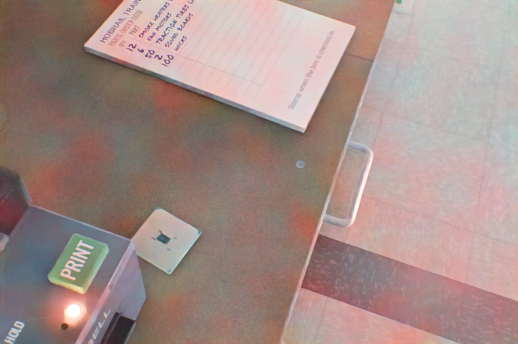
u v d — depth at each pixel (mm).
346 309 1388
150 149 489
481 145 1694
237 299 419
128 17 568
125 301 364
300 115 511
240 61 543
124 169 476
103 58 544
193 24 568
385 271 1450
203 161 485
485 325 1386
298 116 510
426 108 1762
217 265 433
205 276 428
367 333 1358
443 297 1420
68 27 564
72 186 464
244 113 517
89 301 323
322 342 1340
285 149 497
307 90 528
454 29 1969
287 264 437
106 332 353
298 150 498
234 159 488
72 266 327
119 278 338
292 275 433
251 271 432
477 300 1421
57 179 467
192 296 419
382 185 1594
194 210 459
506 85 1836
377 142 1677
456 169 1640
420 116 1742
